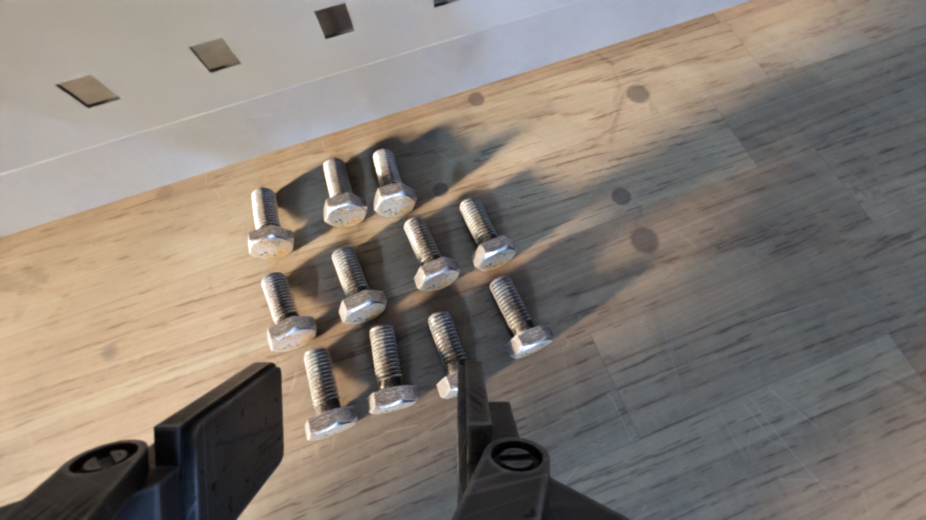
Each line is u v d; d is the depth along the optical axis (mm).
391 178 166
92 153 132
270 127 150
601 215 172
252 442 98
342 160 183
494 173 180
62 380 153
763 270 163
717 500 136
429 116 191
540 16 147
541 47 163
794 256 164
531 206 174
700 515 135
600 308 159
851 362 150
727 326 155
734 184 176
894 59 197
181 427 76
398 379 141
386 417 147
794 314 156
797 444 141
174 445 75
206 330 159
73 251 171
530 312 159
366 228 172
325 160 184
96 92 159
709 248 166
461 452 76
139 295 164
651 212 172
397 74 148
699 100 191
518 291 162
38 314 162
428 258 154
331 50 129
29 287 166
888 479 137
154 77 116
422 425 146
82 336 159
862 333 154
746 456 140
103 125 124
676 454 141
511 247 152
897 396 146
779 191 174
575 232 170
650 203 173
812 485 137
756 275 162
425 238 159
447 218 173
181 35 108
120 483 63
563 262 165
